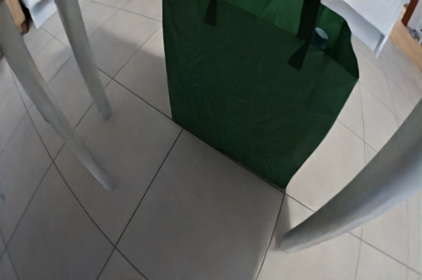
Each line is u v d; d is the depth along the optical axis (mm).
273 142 392
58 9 298
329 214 228
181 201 457
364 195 154
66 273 333
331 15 311
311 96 276
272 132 379
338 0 915
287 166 402
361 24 880
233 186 478
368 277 311
